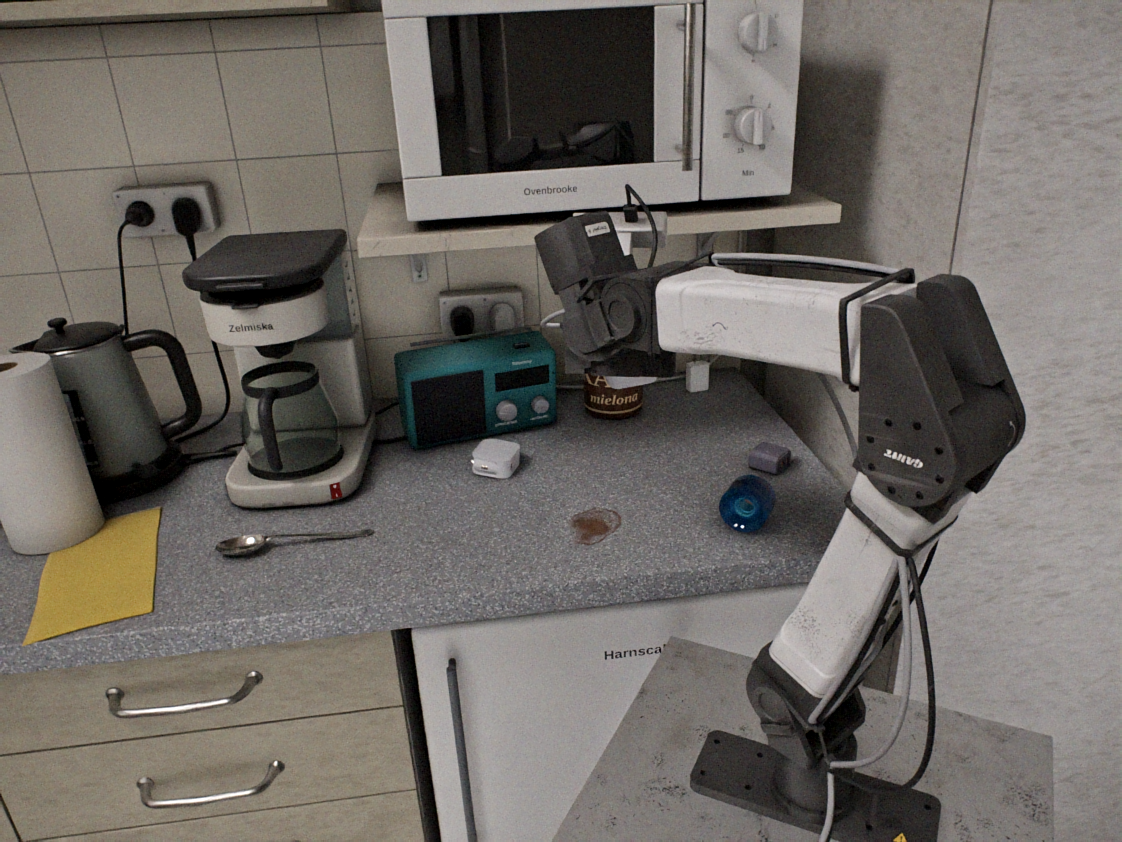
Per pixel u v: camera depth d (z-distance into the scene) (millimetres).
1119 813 1385
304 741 1086
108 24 1223
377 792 1138
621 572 1002
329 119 1312
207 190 1297
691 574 1006
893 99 1051
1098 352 1016
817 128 1272
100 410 1177
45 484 1063
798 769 700
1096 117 896
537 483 1206
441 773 1121
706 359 1561
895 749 790
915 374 496
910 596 658
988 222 930
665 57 961
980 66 878
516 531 1094
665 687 877
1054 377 1023
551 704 1096
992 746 788
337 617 968
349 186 1356
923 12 969
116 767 1065
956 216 944
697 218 1033
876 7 1070
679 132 997
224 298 1073
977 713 1246
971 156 909
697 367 1455
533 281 1459
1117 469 1093
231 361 1450
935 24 948
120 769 1067
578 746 1132
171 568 1053
